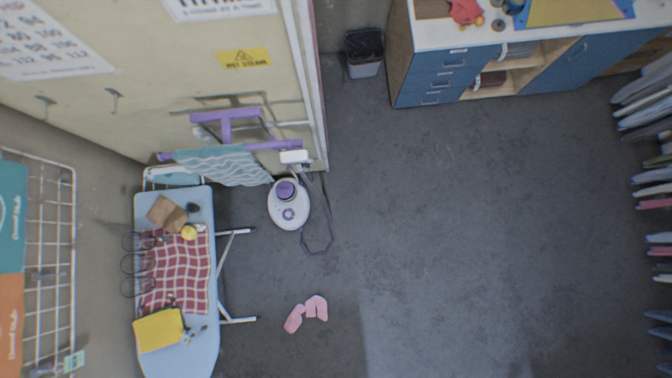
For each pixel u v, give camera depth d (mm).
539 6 1794
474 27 1786
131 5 744
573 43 1939
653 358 2374
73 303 1267
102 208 1512
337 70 2718
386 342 2397
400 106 2529
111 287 1514
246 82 1129
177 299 1597
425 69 2011
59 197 1254
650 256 2482
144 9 760
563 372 2362
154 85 1084
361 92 2688
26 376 1076
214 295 1602
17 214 1022
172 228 1609
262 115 1411
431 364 2374
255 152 1908
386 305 2436
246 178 1424
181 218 1657
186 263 1624
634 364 2368
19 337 993
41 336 1143
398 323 2417
